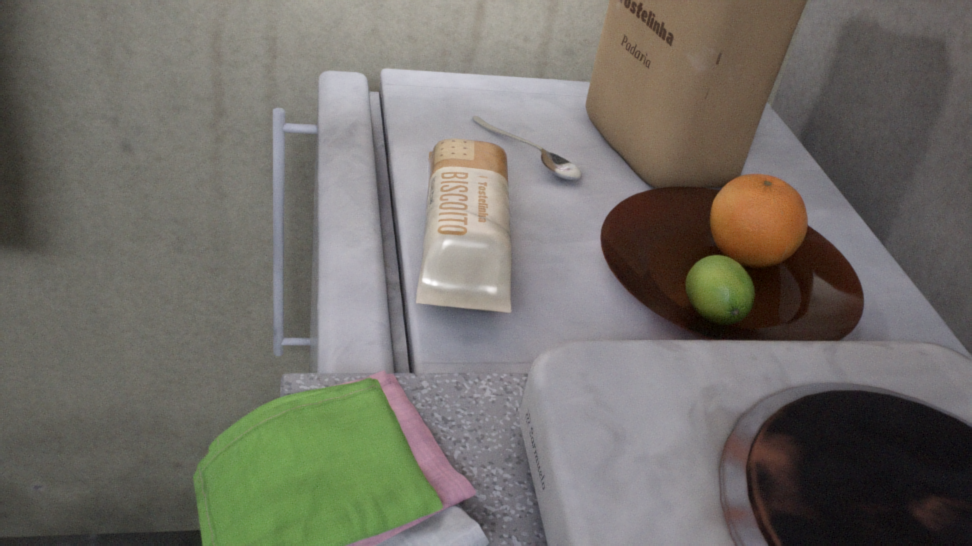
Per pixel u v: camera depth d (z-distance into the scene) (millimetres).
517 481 472
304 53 956
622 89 833
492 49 985
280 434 460
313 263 945
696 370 473
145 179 1023
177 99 968
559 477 408
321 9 929
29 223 1036
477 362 611
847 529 389
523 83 958
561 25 980
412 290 661
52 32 903
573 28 984
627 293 695
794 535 383
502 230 627
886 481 418
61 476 1306
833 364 493
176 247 1087
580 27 984
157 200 1042
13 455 1265
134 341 1169
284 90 979
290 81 974
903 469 424
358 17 940
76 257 1075
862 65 909
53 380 1190
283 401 483
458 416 502
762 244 699
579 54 1005
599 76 873
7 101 941
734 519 393
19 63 917
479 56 988
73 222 1044
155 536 1409
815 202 848
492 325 643
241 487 437
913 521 401
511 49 989
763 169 884
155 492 1358
